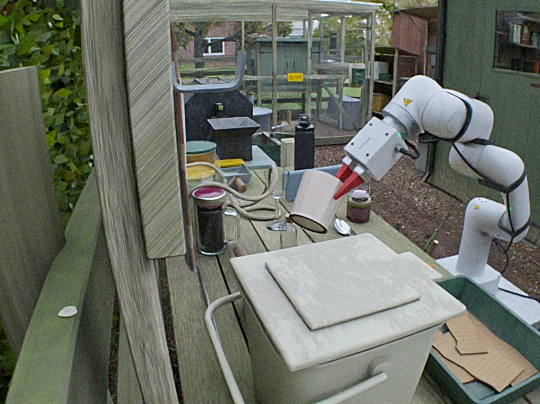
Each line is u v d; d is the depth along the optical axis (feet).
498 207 2.968
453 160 2.755
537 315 3.070
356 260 1.623
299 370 1.214
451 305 1.350
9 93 0.843
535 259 8.501
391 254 1.710
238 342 2.217
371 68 17.637
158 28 0.573
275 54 16.242
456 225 10.288
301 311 1.319
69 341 0.744
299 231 3.553
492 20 9.383
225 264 3.028
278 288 1.484
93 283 1.046
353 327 1.266
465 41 10.613
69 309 0.837
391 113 2.198
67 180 4.801
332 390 1.276
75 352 0.741
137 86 0.595
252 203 3.957
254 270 1.604
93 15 0.564
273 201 4.221
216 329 2.235
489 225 2.984
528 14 12.383
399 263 1.637
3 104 0.838
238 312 2.483
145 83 0.597
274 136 8.769
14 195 0.916
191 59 23.975
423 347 1.371
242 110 10.149
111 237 0.701
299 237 3.444
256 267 1.625
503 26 12.140
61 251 1.098
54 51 4.133
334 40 21.209
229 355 2.117
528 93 8.719
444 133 2.127
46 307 0.845
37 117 0.968
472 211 3.118
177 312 2.469
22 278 0.985
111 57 0.596
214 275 2.883
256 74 22.716
